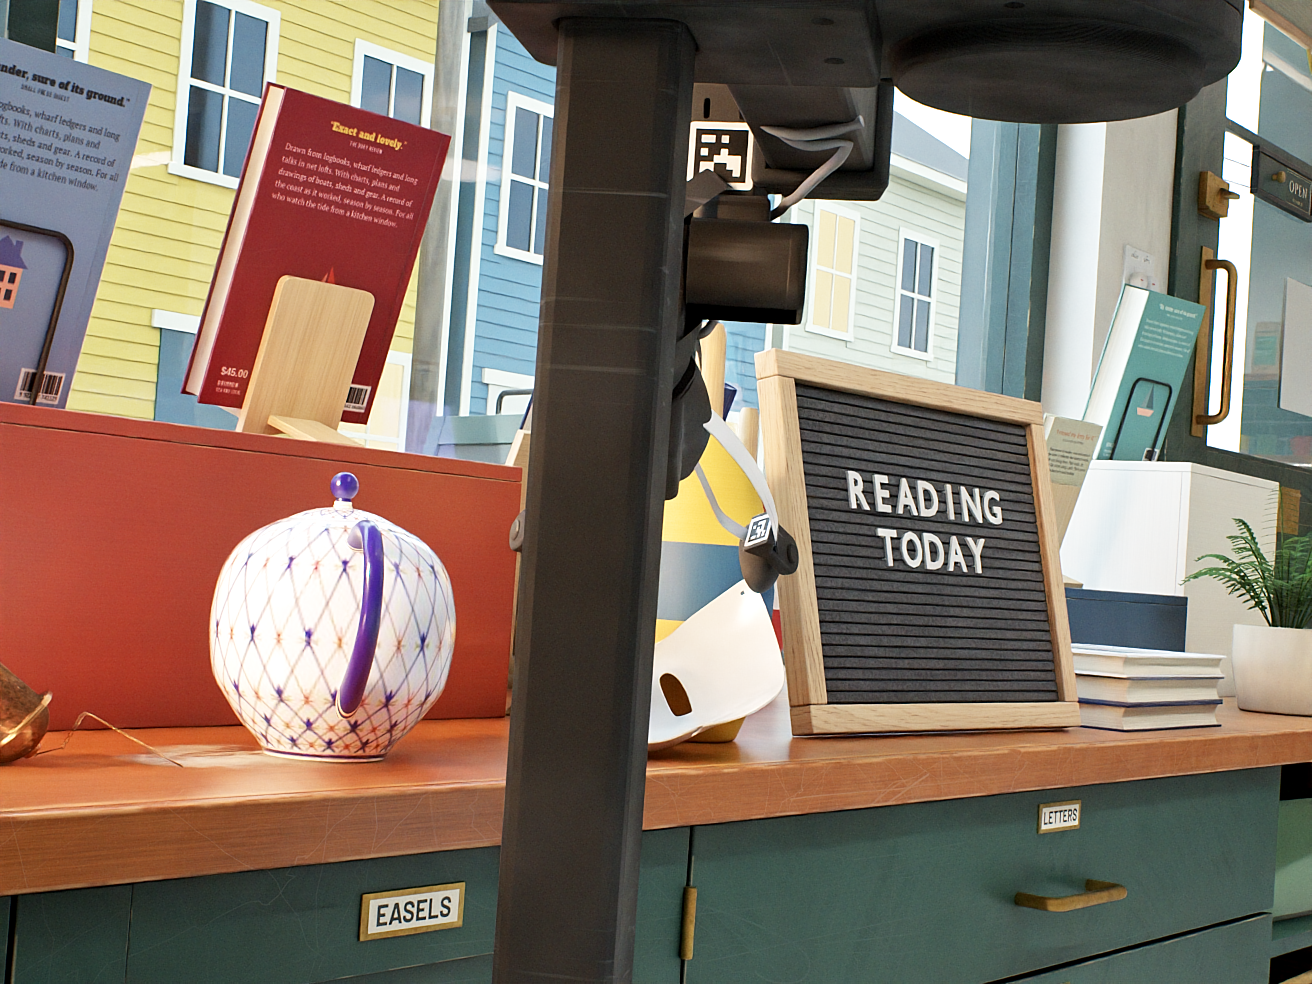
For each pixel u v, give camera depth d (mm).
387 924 1020
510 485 1488
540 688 585
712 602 1369
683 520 1381
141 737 1167
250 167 1423
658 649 1357
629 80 590
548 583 586
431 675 1104
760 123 763
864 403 1628
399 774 1068
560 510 587
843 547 1568
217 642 1096
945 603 1664
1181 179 3411
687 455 988
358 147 1460
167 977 911
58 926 863
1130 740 1707
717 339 1424
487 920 1083
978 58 625
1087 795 1672
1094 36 609
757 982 1291
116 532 1199
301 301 1462
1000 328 3225
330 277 1483
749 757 1306
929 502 1674
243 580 1084
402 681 1086
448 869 1057
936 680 1638
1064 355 3220
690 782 1196
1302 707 2283
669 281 598
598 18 592
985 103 683
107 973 884
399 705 1092
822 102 723
